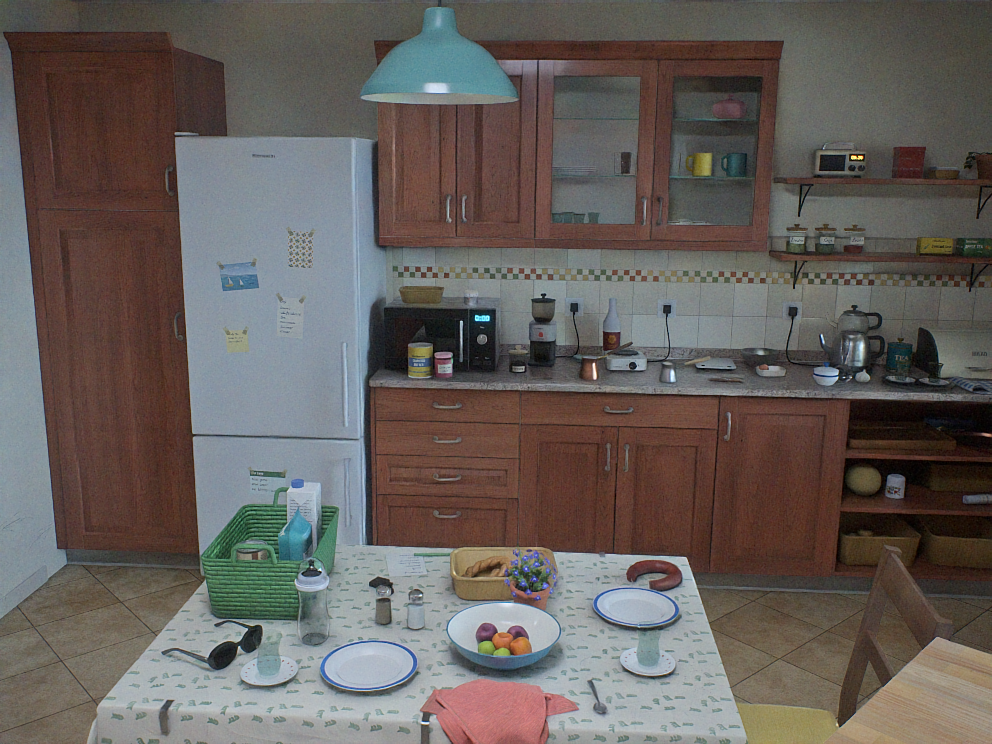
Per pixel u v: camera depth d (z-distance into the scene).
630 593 2.207
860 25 3.974
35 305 3.876
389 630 2.054
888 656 3.452
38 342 3.908
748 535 3.871
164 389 3.914
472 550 2.340
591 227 3.901
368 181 3.863
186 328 3.758
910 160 3.899
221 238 3.671
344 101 4.186
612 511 3.888
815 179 3.891
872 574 3.888
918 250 4.008
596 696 1.784
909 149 3.889
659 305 4.260
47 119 3.715
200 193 3.640
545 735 1.702
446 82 1.724
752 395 3.718
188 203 3.651
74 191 3.767
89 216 3.783
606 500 3.880
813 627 3.667
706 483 3.836
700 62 3.737
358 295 3.717
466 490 3.914
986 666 1.582
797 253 4.038
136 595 3.887
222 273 3.699
